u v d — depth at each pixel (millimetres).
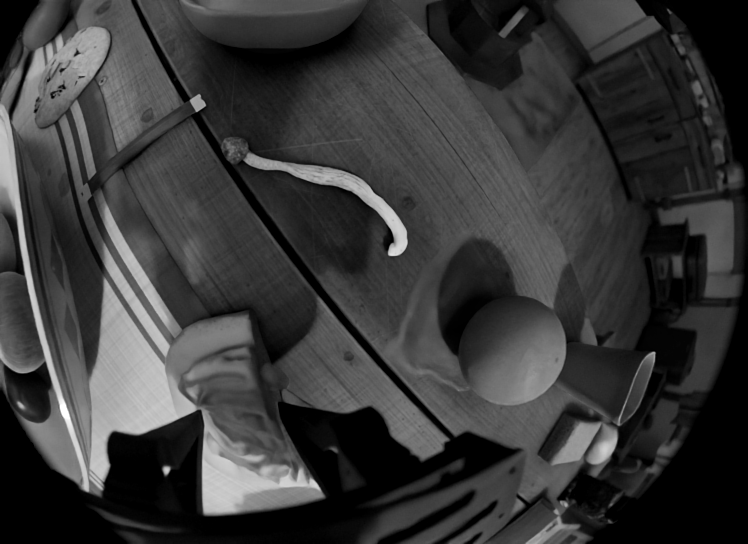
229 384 103
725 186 590
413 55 197
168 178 151
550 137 429
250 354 118
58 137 124
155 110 150
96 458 105
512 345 130
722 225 749
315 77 177
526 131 413
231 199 160
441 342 185
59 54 111
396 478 57
